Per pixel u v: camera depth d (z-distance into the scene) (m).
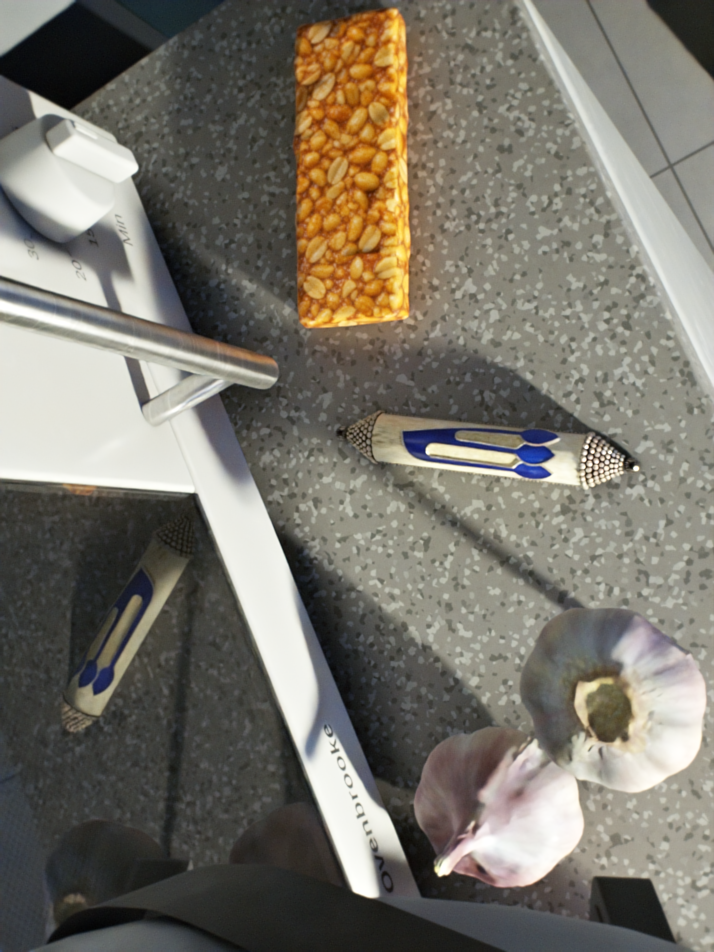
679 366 0.435
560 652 0.381
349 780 0.442
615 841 0.439
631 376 0.442
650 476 0.438
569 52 1.389
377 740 0.477
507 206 0.463
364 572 0.481
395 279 0.465
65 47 0.585
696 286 0.701
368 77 0.471
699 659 0.429
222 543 0.438
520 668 0.455
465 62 0.471
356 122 0.473
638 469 0.438
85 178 0.420
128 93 0.533
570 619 0.386
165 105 0.525
